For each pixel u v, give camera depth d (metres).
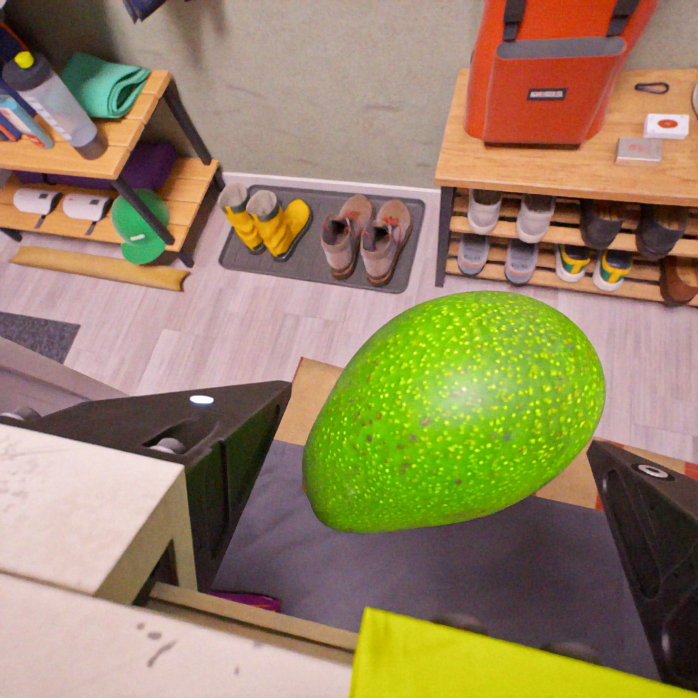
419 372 0.094
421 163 1.271
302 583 0.346
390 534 0.349
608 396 1.087
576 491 1.016
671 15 0.796
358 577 0.341
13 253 1.654
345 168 1.372
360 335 1.270
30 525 0.053
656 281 1.176
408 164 1.288
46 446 0.064
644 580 0.088
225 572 0.360
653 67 0.880
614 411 1.071
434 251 1.333
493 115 0.776
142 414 0.084
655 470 0.098
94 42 1.178
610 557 0.317
